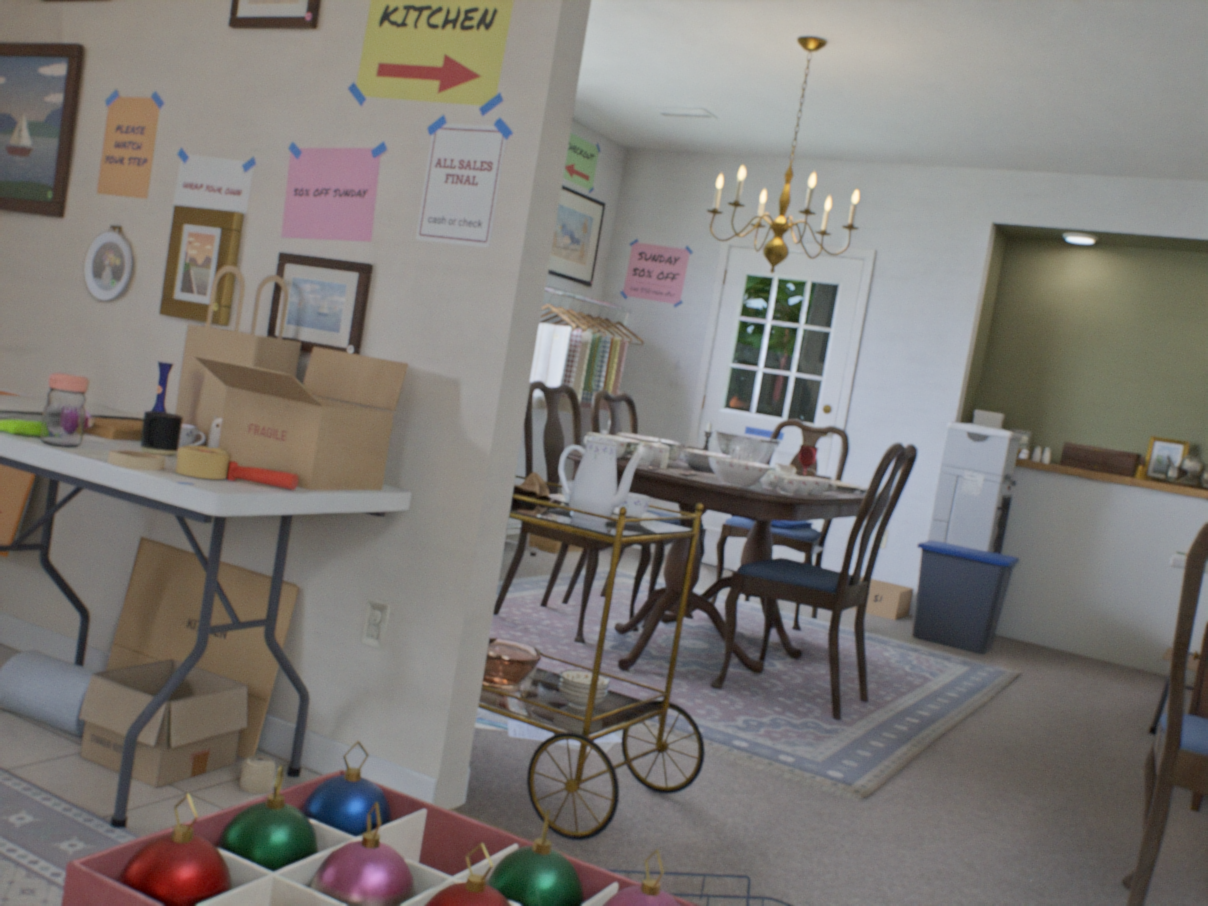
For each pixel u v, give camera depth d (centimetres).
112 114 340.0
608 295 799.8
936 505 651.5
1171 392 672.6
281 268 303.9
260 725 296.4
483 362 275.5
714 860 281.1
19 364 357.9
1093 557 650.5
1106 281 690.6
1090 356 693.9
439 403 281.4
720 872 274.6
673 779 334.2
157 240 329.9
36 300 354.7
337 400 296.7
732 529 600.7
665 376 777.6
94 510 339.8
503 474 280.3
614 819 296.6
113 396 337.1
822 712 433.3
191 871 66.0
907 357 700.8
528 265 274.2
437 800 280.2
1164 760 269.3
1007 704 499.8
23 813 244.3
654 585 529.6
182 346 324.0
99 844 236.2
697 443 765.4
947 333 689.8
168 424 269.2
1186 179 629.5
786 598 433.8
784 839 302.1
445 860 82.1
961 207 687.7
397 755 284.9
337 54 299.5
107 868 68.2
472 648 281.8
